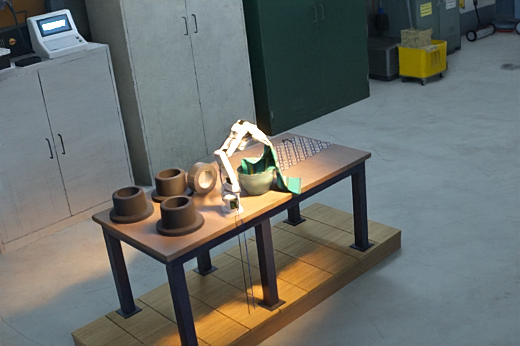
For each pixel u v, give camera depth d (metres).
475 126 4.888
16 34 3.884
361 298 2.970
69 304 3.188
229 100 4.785
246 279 3.038
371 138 4.888
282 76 5.092
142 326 2.769
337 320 2.835
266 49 4.917
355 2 5.477
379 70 6.302
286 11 4.967
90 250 3.705
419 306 2.855
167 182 2.721
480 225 3.464
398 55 6.269
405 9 6.467
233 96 4.802
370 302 2.932
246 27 4.945
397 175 4.205
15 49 3.902
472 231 3.415
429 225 3.535
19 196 3.762
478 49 7.181
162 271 3.400
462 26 7.864
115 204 2.608
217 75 4.658
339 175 2.918
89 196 4.086
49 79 3.728
